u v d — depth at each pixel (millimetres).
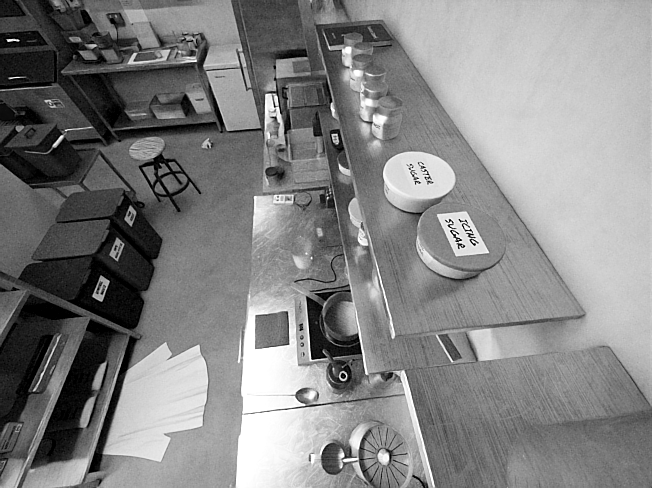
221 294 2311
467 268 345
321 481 923
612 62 297
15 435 1298
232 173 3212
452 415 293
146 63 2948
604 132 311
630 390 302
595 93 316
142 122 3557
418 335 354
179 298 2303
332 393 1074
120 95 3753
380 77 611
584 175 338
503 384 309
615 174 304
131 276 2154
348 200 916
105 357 1891
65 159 2139
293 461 956
